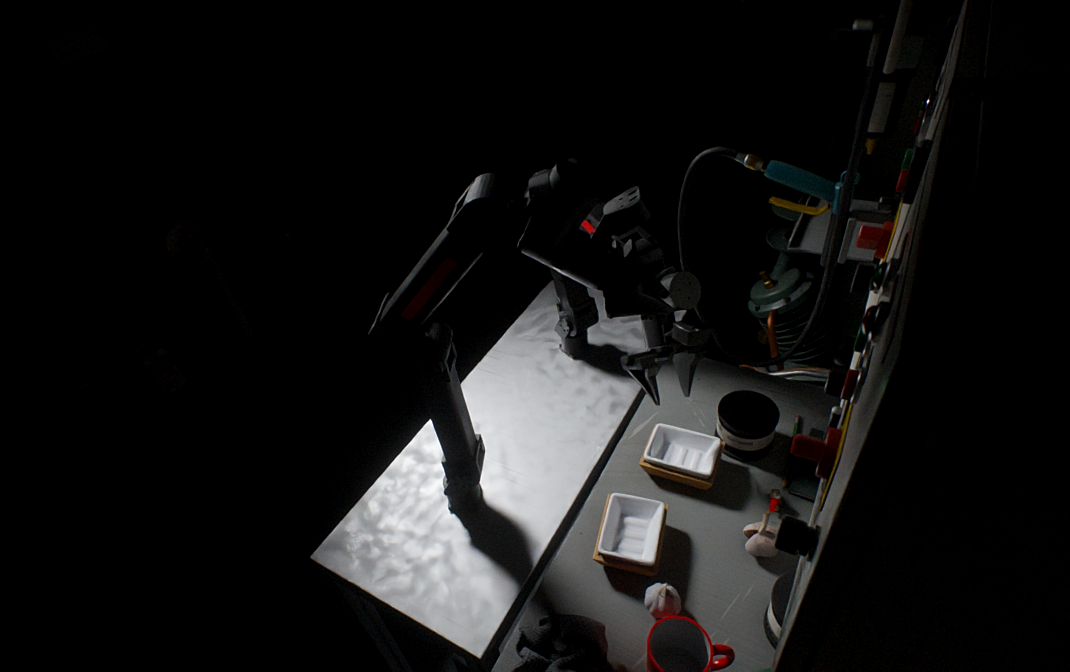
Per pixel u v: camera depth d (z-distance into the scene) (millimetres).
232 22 2317
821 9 1914
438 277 759
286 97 4565
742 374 1227
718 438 1055
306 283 2606
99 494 2423
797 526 425
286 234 2276
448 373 869
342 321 2662
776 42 4407
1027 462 271
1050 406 250
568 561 972
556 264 731
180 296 1793
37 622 2031
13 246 1938
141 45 1775
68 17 1608
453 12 2874
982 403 264
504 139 3143
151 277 2031
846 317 1787
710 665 745
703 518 998
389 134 3575
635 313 746
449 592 988
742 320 2704
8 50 1520
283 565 2073
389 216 3878
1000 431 268
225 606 1986
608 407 1244
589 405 1255
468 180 3445
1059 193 338
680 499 1030
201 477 2110
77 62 1650
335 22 3175
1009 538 302
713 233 3254
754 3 4354
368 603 1198
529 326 1473
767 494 1016
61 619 2028
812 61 1505
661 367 1272
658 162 3957
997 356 256
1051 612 318
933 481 303
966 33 539
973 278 294
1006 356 255
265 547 2136
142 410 1921
